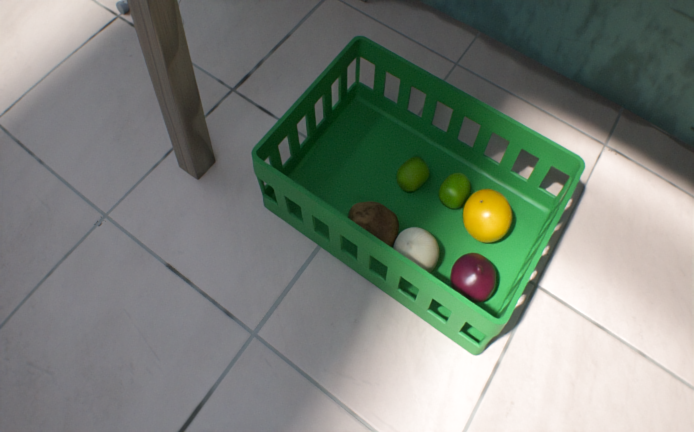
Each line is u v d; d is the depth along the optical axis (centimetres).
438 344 77.9
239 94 99.7
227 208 87.7
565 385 75.7
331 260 83.8
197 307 79.3
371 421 72.4
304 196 75.4
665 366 77.4
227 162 92.1
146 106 97.5
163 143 93.6
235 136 94.9
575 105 101.5
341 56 88.4
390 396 74.0
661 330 80.1
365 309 80.0
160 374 74.3
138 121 95.7
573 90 103.3
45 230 84.5
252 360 75.7
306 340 77.4
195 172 88.4
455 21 111.6
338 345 77.2
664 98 95.4
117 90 99.1
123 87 99.5
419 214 88.0
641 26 89.9
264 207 88.0
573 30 98.1
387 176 91.5
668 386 75.9
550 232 73.5
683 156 96.6
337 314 79.5
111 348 75.8
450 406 73.7
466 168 92.9
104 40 105.3
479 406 73.9
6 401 71.3
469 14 109.2
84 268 81.6
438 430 72.1
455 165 93.1
